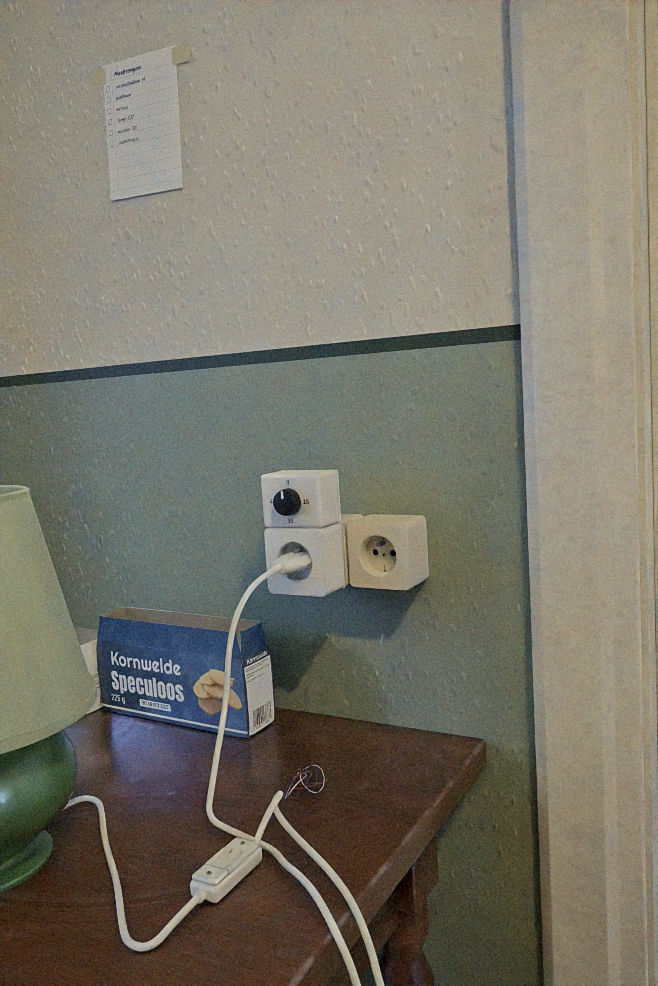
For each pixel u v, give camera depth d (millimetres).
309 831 653
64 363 1019
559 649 741
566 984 780
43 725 569
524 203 706
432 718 833
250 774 760
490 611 787
